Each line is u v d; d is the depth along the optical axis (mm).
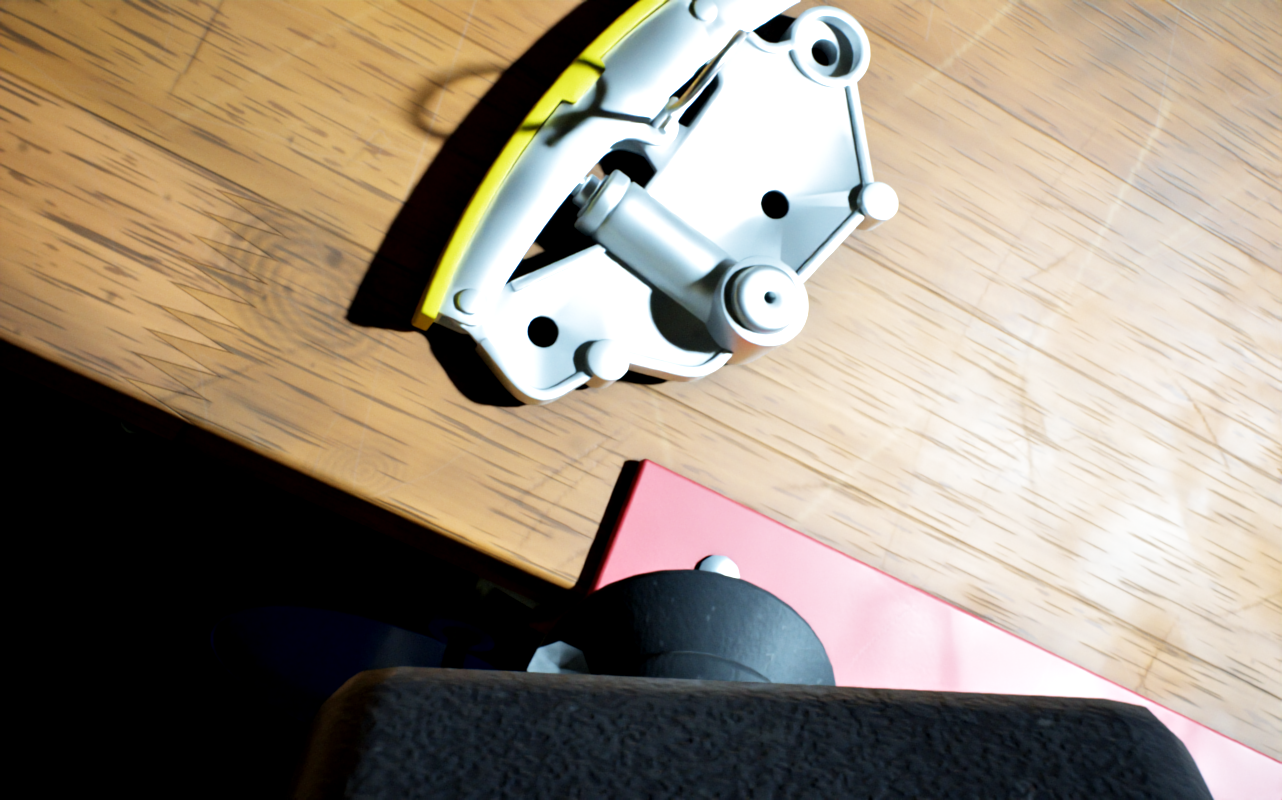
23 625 996
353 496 248
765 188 272
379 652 733
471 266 250
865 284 286
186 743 1022
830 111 279
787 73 278
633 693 54
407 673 55
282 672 723
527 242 253
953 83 299
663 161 267
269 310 246
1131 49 316
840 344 282
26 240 234
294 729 1049
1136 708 55
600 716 52
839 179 277
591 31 273
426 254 256
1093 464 299
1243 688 305
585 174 265
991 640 282
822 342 281
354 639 728
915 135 295
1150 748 53
